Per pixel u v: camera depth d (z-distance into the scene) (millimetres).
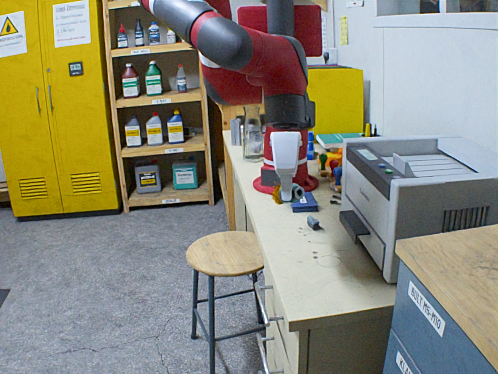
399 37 1503
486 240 604
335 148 1605
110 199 3117
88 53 2766
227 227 2918
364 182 935
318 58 2591
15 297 2124
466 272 526
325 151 1760
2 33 2624
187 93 3046
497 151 1014
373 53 1765
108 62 2861
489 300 460
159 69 3119
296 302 789
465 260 556
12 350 1702
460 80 1151
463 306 458
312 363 789
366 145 1056
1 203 3474
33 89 2788
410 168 890
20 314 1976
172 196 3237
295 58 806
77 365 1643
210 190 3250
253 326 1898
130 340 1817
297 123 827
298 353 779
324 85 1823
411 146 1065
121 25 2877
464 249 585
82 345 1772
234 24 746
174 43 2999
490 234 621
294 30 1239
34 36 2671
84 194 3080
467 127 1147
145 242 2750
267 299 1168
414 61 1418
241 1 3204
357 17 1882
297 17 1250
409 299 606
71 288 2228
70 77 2801
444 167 968
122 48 2913
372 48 1768
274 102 812
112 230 2940
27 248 2693
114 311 2030
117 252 2627
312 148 1692
